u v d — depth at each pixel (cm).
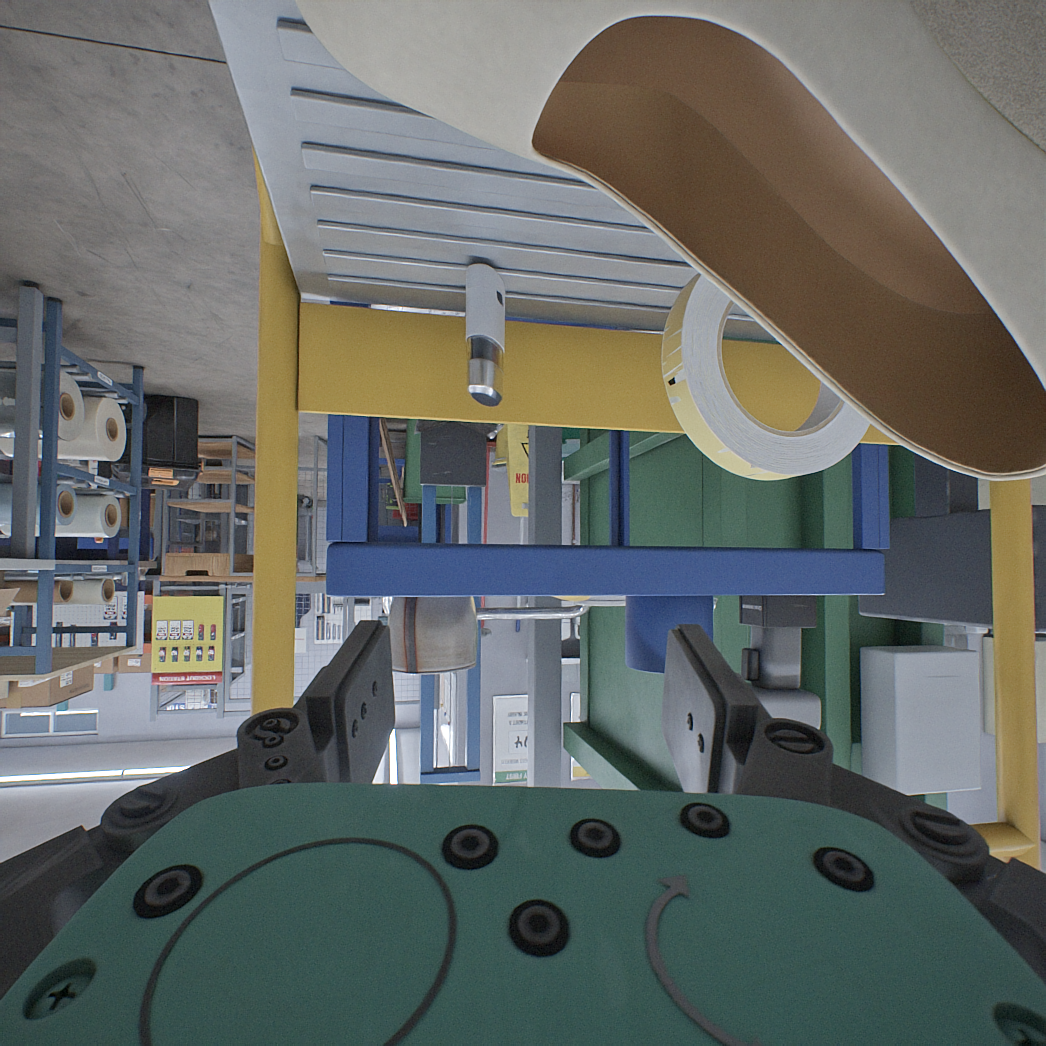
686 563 48.1
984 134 13.6
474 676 172.2
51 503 185.9
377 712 13.4
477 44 13.5
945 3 14.2
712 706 10.7
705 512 120.7
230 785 9.6
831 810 7.2
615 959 5.0
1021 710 44.5
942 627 124.5
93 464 342.8
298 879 6.0
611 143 18.6
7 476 195.6
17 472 174.1
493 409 37.8
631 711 157.7
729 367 41.2
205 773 9.9
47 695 211.6
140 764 617.4
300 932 5.4
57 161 124.5
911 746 111.5
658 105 18.8
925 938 5.4
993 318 19.6
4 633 675.5
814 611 55.2
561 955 5.0
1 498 192.8
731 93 17.5
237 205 139.3
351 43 14.2
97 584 227.0
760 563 49.5
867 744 117.8
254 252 160.1
